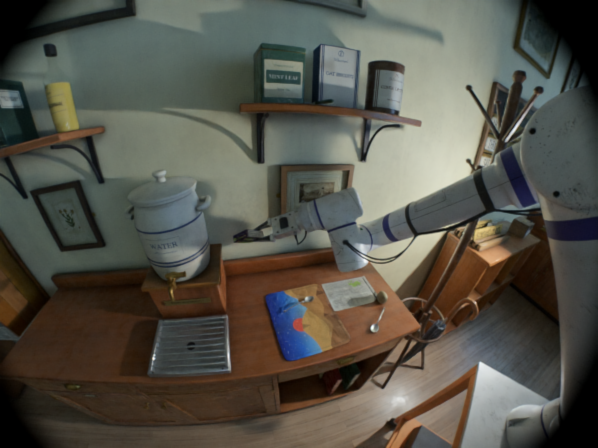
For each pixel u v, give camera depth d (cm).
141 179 63.2
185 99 54.6
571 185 12.0
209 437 84.8
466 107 76.7
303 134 70.1
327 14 48.9
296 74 45.8
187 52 47.1
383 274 123.7
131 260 77.6
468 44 59.6
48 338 47.3
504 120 49.4
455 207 39.2
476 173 34.3
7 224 50.8
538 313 142.1
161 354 52.0
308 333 65.0
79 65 38.1
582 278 12.6
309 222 64.2
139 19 37.5
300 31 50.9
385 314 71.1
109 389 48.7
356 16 50.3
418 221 49.4
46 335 48.0
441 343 136.8
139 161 59.9
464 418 36.8
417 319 106.3
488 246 99.6
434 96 71.2
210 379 49.4
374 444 82.3
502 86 70.8
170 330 59.8
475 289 123.8
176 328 62.7
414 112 73.7
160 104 53.0
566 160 11.9
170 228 49.0
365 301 77.1
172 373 47.2
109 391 49.5
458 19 53.2
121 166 58.6
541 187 14.8
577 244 12.9
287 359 56.7
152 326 62.2
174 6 38.4
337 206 61.2
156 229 47.5
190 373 48.4
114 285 76.3
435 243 123.6
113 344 52.8
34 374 35.9
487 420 33.2
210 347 58.3
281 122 66.2
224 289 76.0
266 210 82.2
